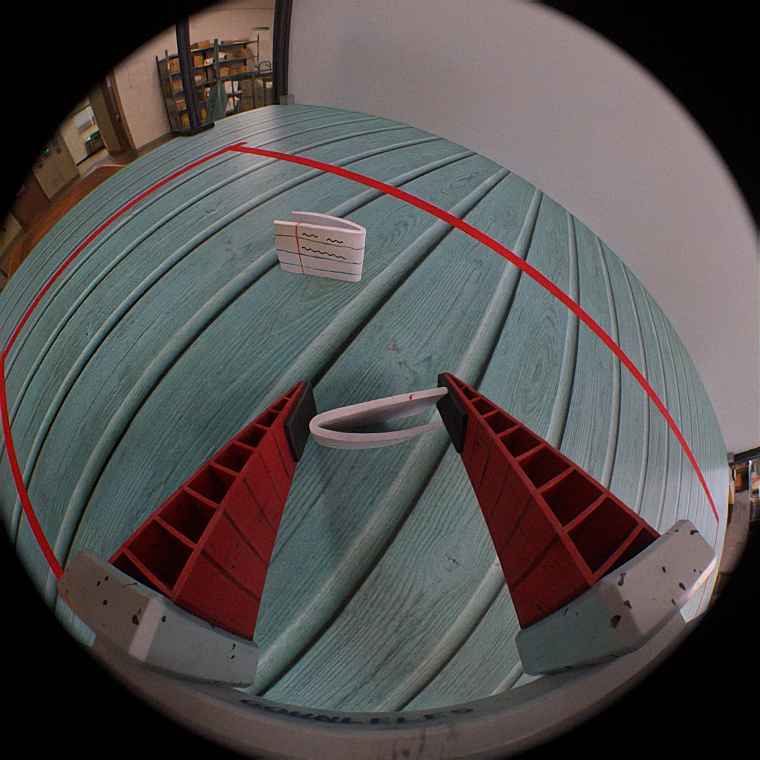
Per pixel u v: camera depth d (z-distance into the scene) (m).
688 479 0.147
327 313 0.133
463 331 0.144
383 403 0.080
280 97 0.332
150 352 0.104
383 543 0.094
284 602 0.075
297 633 0.069
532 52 0.107
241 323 0.121
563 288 0.192
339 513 0.097
